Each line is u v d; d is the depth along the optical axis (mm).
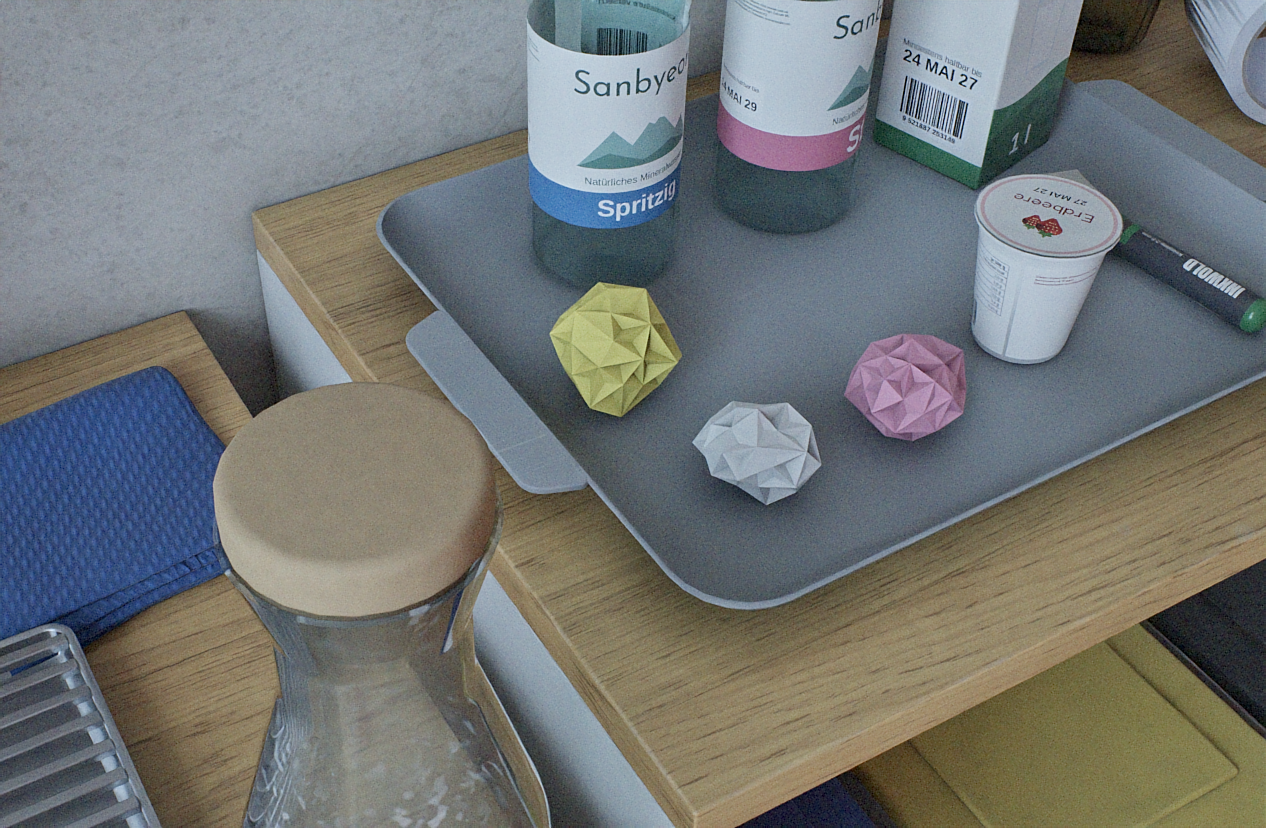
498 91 906
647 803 628
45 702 660
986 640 647
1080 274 722
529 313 796
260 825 642
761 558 675
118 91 788
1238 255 829
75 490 770
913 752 1206
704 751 608
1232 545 686
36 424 788
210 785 656
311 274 827
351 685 694
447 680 837
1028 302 734
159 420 802
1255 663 1267
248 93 826
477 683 788
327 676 697
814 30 759
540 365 767
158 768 662
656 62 722
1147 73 971
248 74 819
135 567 727
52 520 754
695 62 967
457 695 830
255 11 799
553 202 779
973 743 1203
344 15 826
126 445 791
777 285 812
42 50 756
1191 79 966
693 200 868
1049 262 714
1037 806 1162
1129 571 674
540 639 676
